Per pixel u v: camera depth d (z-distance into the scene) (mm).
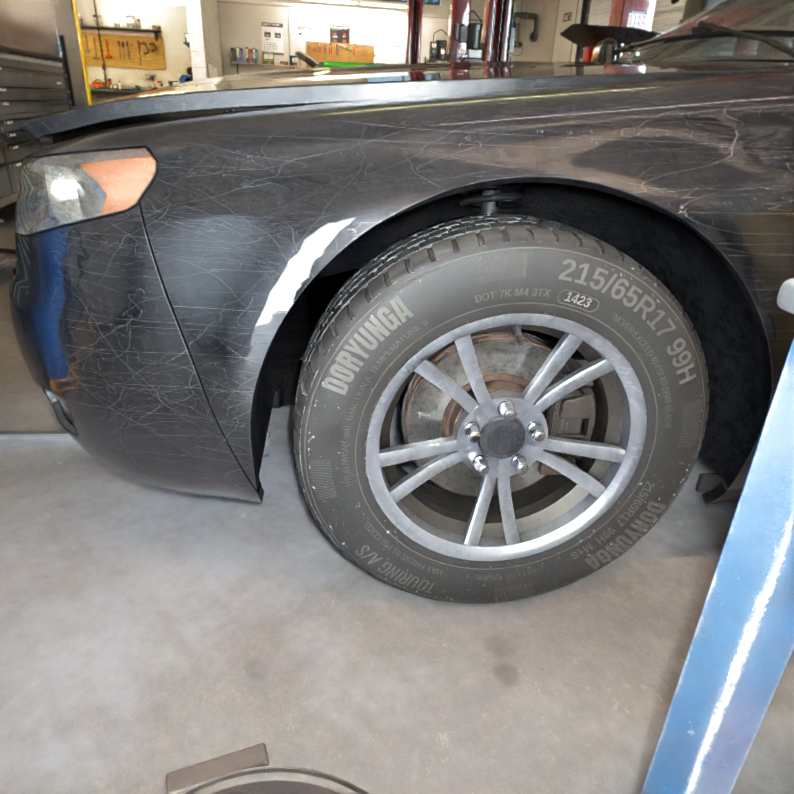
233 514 1387
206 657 1032
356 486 1002
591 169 820
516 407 1015
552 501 1133
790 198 850
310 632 1089
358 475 995
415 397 1050
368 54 13660
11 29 4125
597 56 2447
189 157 826
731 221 840
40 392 1903
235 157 825
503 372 1046
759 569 285
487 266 861
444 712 956
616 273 886
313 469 978
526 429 1035
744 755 340
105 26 12321
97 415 970
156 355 898
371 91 896
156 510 1389
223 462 985
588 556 1111
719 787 350
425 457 1032
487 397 999
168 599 1147
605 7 12153
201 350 888
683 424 1007
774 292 887
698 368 969
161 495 1442
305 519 1381
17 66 4187
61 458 1569
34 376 1021
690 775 343
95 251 859
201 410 928
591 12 12676
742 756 340
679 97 833
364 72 1185
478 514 1088
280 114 841
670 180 827
